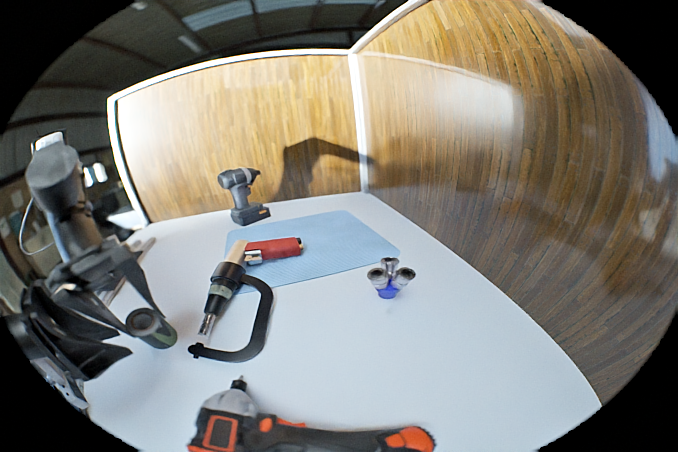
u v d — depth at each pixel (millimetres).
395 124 487
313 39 3709
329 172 777
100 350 70
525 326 201
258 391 157
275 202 798
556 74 79
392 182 615
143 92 389
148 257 453
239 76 481
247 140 636
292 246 419
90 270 89
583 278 136
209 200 725
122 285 329
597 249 119
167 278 370
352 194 825
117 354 86
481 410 94
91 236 110
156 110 461
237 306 305
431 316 265
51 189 54
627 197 72
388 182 641
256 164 695
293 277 374
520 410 66
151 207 666
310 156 724
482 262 331
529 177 204
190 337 230
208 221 669
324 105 620
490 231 302
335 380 178
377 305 300
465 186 336
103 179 3348
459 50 178
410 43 257
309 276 375
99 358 63
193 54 3056
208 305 263
